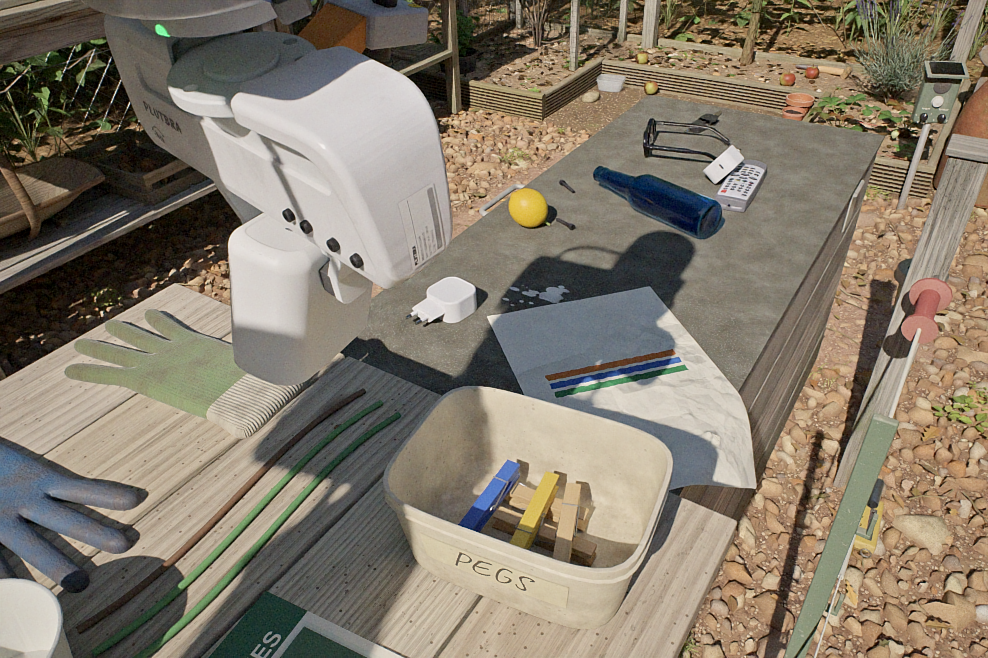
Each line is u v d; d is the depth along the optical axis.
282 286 0.353
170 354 0.655
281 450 0.567
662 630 0.445
